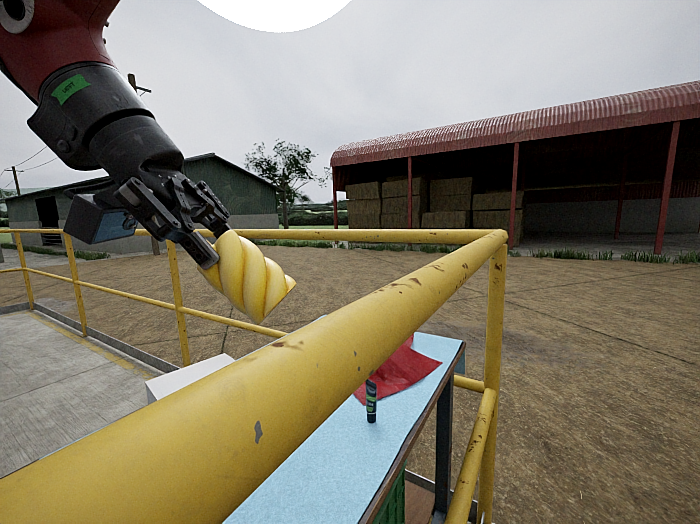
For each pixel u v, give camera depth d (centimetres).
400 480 84.9
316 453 48.2
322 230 126.3
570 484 196.2
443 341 86.8
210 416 9.8
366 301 21.0
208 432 9.4
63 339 305.8
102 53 30.6
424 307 25.2
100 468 7.7
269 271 34.8
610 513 176.9
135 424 9.0
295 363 13.2
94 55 29.6
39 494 6.9
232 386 11.1
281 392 11.9
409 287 25.5
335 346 15.3
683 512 176.2
